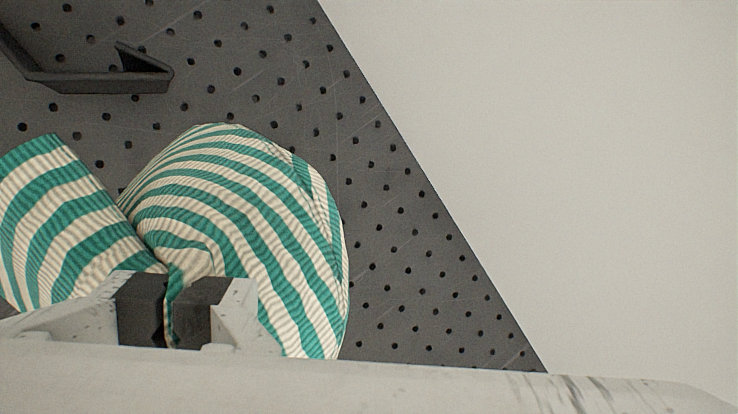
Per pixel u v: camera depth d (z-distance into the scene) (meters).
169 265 0.136
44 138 0.168
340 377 0.082
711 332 0.317
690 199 0.265
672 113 0.241
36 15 0.410
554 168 0.343
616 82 0.256
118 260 0.148
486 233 0.498
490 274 0.557
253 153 0.202
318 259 0.183
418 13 0.358
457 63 0.358
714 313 0.304
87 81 0.326
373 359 0.533
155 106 0.445
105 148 0.436
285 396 0.078
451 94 0.390
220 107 0.461
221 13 0.453
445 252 0.546
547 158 0.343
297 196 0.192
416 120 0.467
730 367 0.324
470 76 0.355
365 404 0.077
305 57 0.480
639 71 0.241
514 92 0.327
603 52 0.251
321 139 0.492
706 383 0.356
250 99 0.468
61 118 0.423
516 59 0.306
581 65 0.268
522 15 0.279
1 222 0.162
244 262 0.156
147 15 0.435
